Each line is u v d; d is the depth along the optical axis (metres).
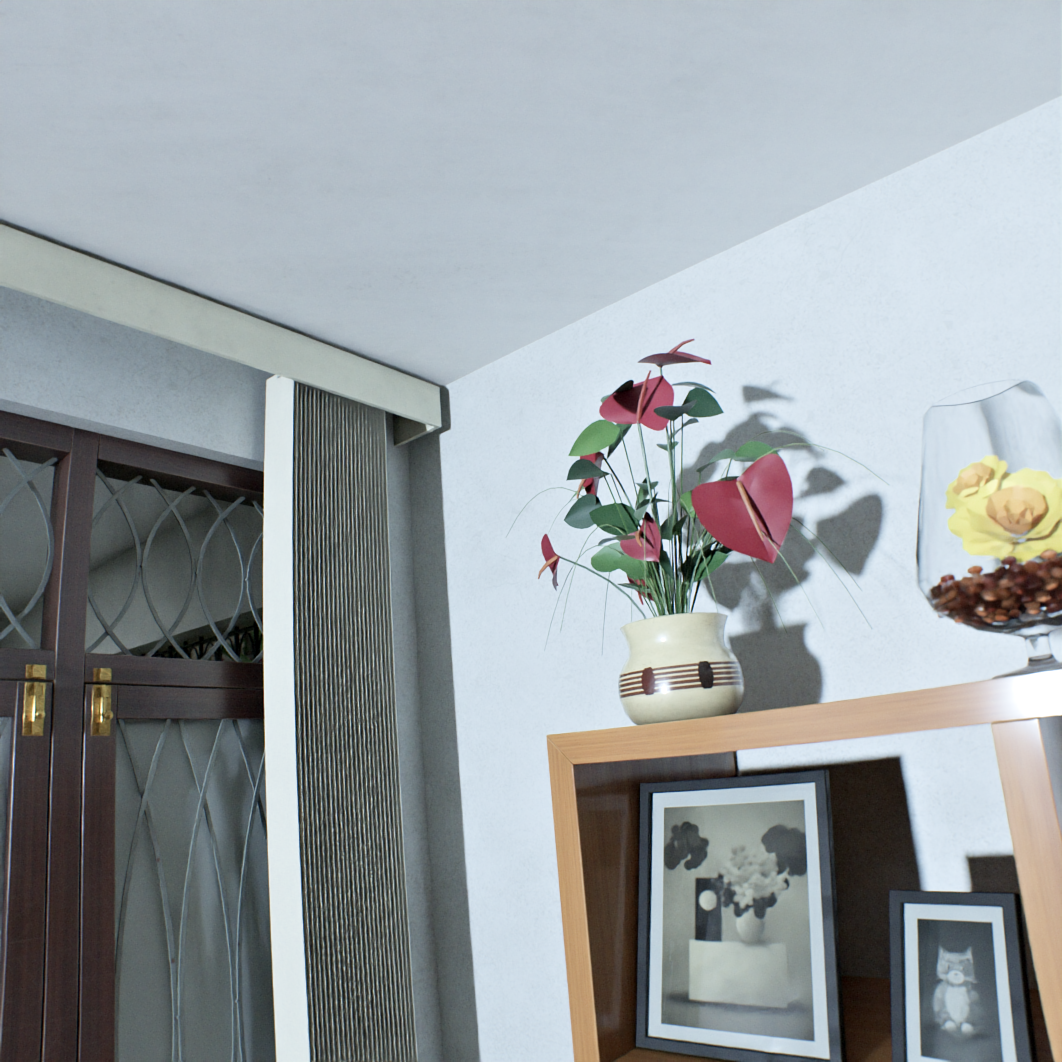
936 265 1.169
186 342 1.353
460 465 1.804
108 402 1.371
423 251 1.368
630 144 1.147
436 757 1.708
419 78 0.995
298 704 1.381
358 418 1.655
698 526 1.381
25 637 1.246
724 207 1.307
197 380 1.526
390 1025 1.351
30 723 1.172
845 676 1.170
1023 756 0.636
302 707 1.389
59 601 1.267
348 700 1.466
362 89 1.003
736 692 0.976
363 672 1.515
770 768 1.223
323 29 0.905
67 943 1.138
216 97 0.986
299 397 1.558
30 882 1.123
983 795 1.015
